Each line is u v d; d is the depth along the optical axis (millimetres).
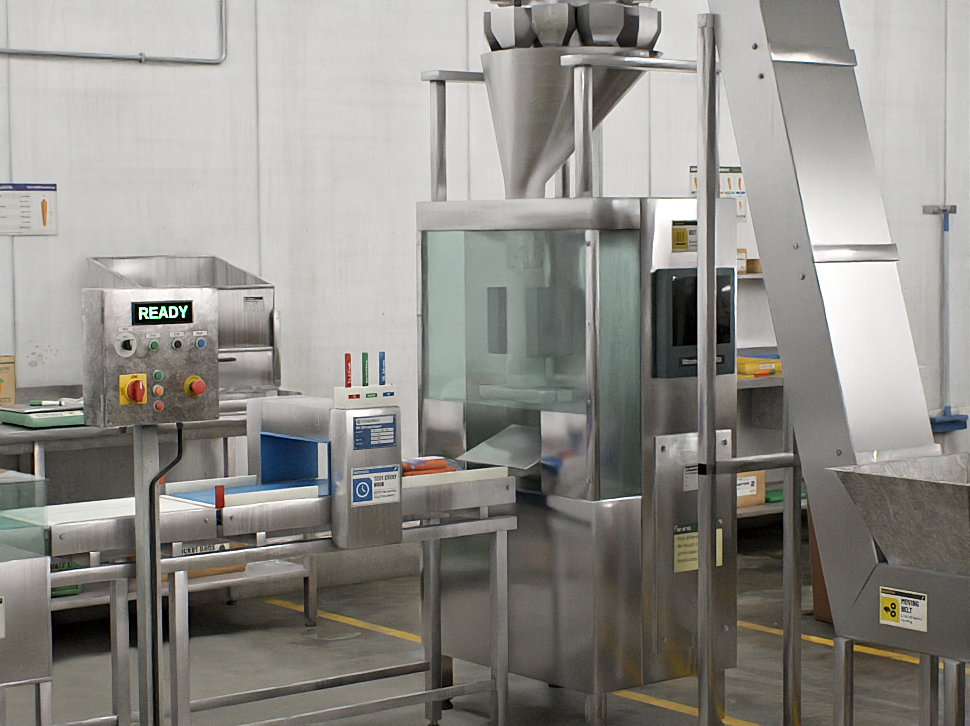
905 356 5649
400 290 9346
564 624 6215
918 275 11613
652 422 6217
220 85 8703
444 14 9428
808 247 5526
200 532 5557
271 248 8901
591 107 6082
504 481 6216
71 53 8237
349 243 9157
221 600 8824
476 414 6845
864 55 11240
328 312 9104
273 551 5686
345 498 5742
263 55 8829
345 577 9227
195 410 5337
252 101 8806
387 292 9301
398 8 9264
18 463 8204
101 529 5368
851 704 5484
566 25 6239
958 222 11812
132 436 7713
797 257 5560
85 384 5258
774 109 5602
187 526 5530
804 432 5571
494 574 6204
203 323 5339
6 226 8116
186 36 8589
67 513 5482
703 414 5842
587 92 6069
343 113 9103
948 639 5207
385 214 9273
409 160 9343
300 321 9013
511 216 6324
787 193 5579
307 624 8254
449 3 9443
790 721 6122
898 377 5611
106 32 8356
